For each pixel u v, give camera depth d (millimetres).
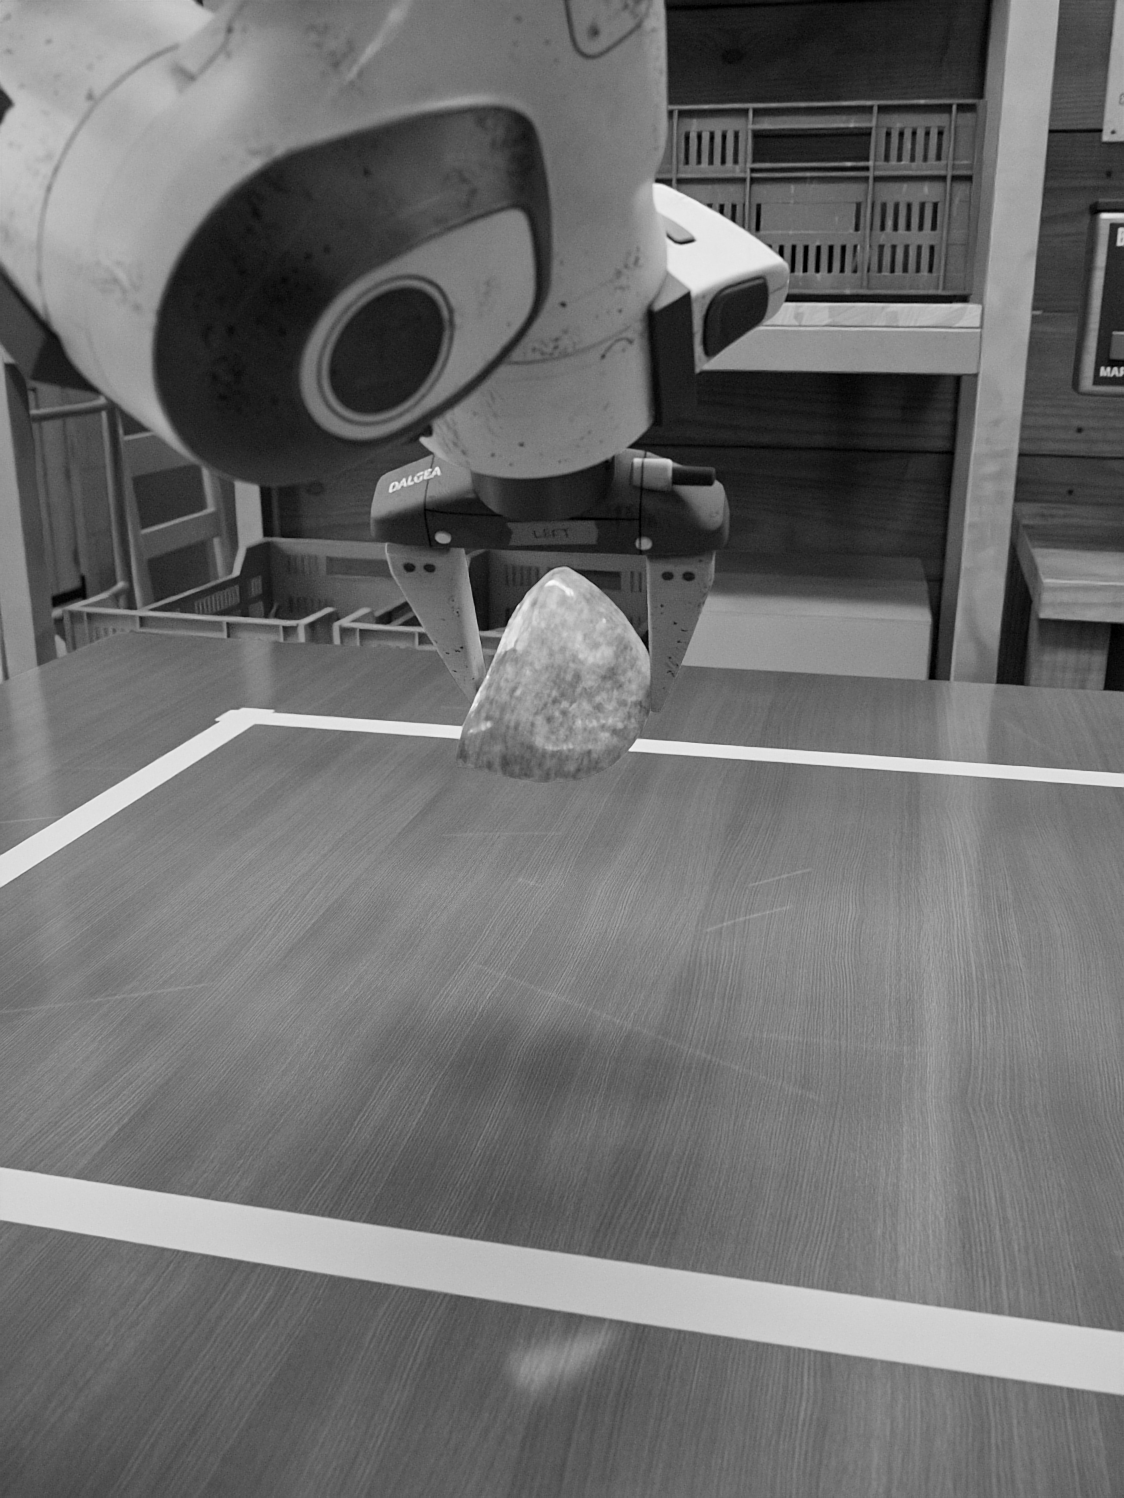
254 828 888
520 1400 426
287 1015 657
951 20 1673
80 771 994
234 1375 436
